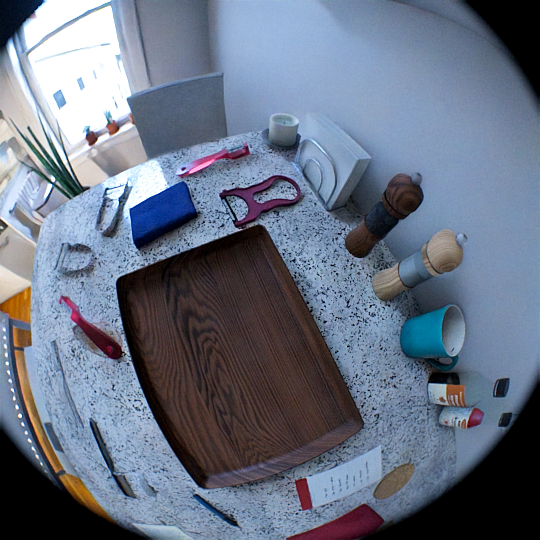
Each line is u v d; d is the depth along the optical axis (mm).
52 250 275
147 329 228
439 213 188
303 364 217
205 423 168
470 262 147
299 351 226
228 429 166
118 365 196
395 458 108
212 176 376
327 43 217
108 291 251
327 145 282
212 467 128
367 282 278
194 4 472
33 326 184
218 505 79
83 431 111
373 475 96
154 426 156
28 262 731
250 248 297
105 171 1212
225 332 236
